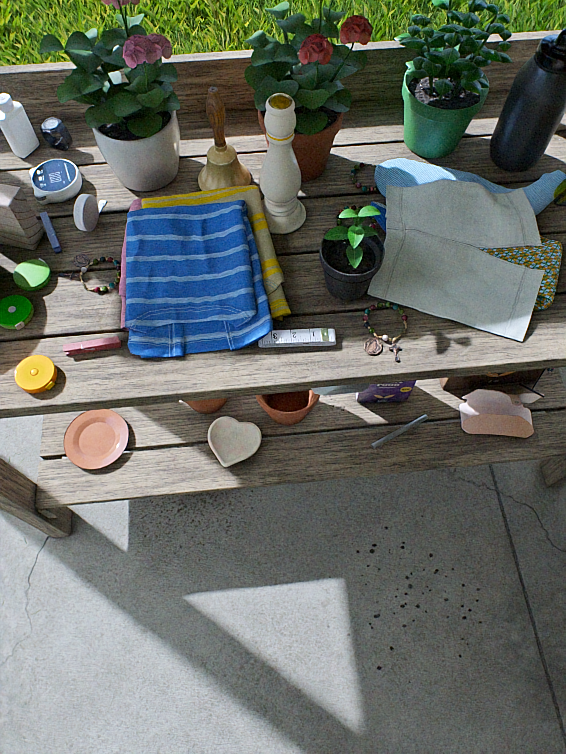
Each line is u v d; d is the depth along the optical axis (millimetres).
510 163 877
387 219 834
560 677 1337
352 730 1290
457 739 1282
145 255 787
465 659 1354
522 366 761
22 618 1395
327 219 861
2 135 942
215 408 1339
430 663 1351
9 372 745
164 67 761
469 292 792
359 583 1431
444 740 1281
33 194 883
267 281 784
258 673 1341
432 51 792
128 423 1356
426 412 1369
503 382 1392
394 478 1552
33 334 770
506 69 956
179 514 1509
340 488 1540
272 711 1307
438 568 1447
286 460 1315
